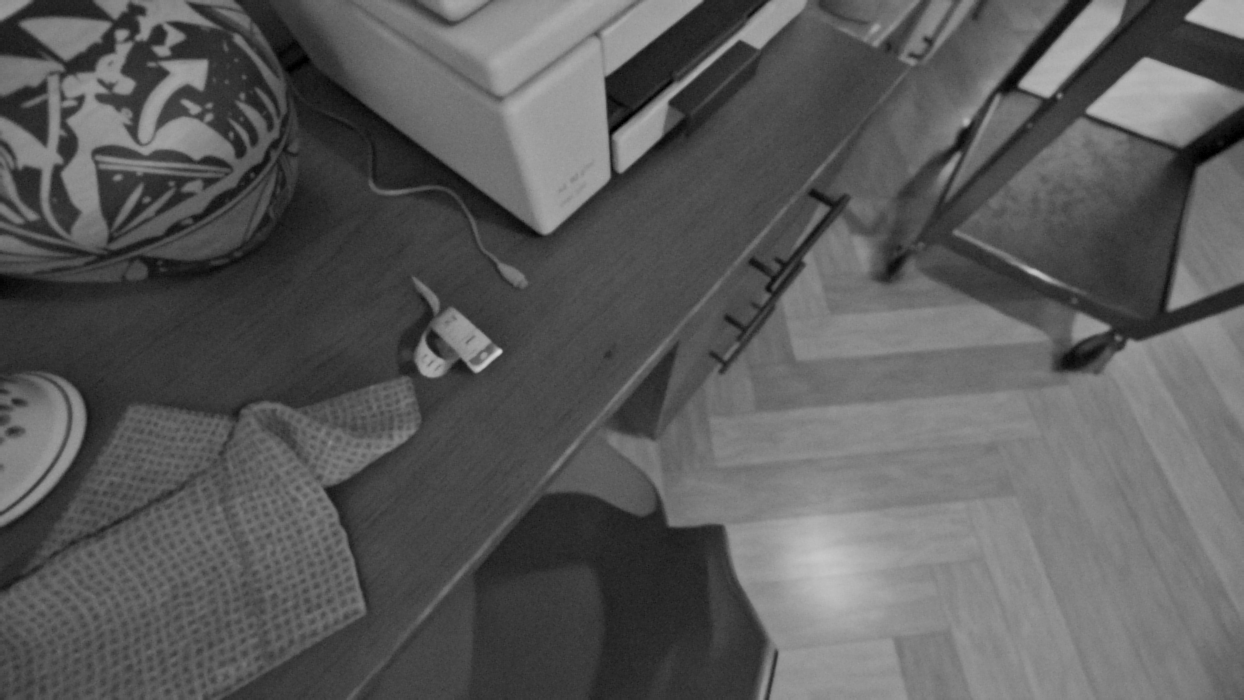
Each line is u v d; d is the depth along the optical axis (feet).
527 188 0.999
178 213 0.807
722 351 3.010
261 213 0.973
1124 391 3.665
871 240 4.202
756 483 3.345
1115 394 3.654
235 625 0.841
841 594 3.072
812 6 2.799
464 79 0.830
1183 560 3.185
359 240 1.186
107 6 0.688
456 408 1.016
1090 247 3.428
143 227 0.784
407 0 0.774
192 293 1.119
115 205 0.738
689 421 3.518
